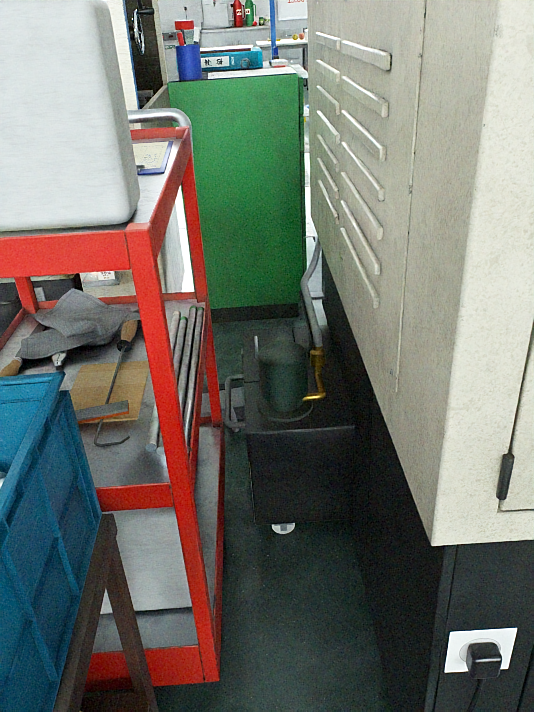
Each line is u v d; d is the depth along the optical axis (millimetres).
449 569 659
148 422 926
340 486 1326
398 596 900
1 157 629
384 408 779
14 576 486
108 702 930
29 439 540
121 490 779
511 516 580
